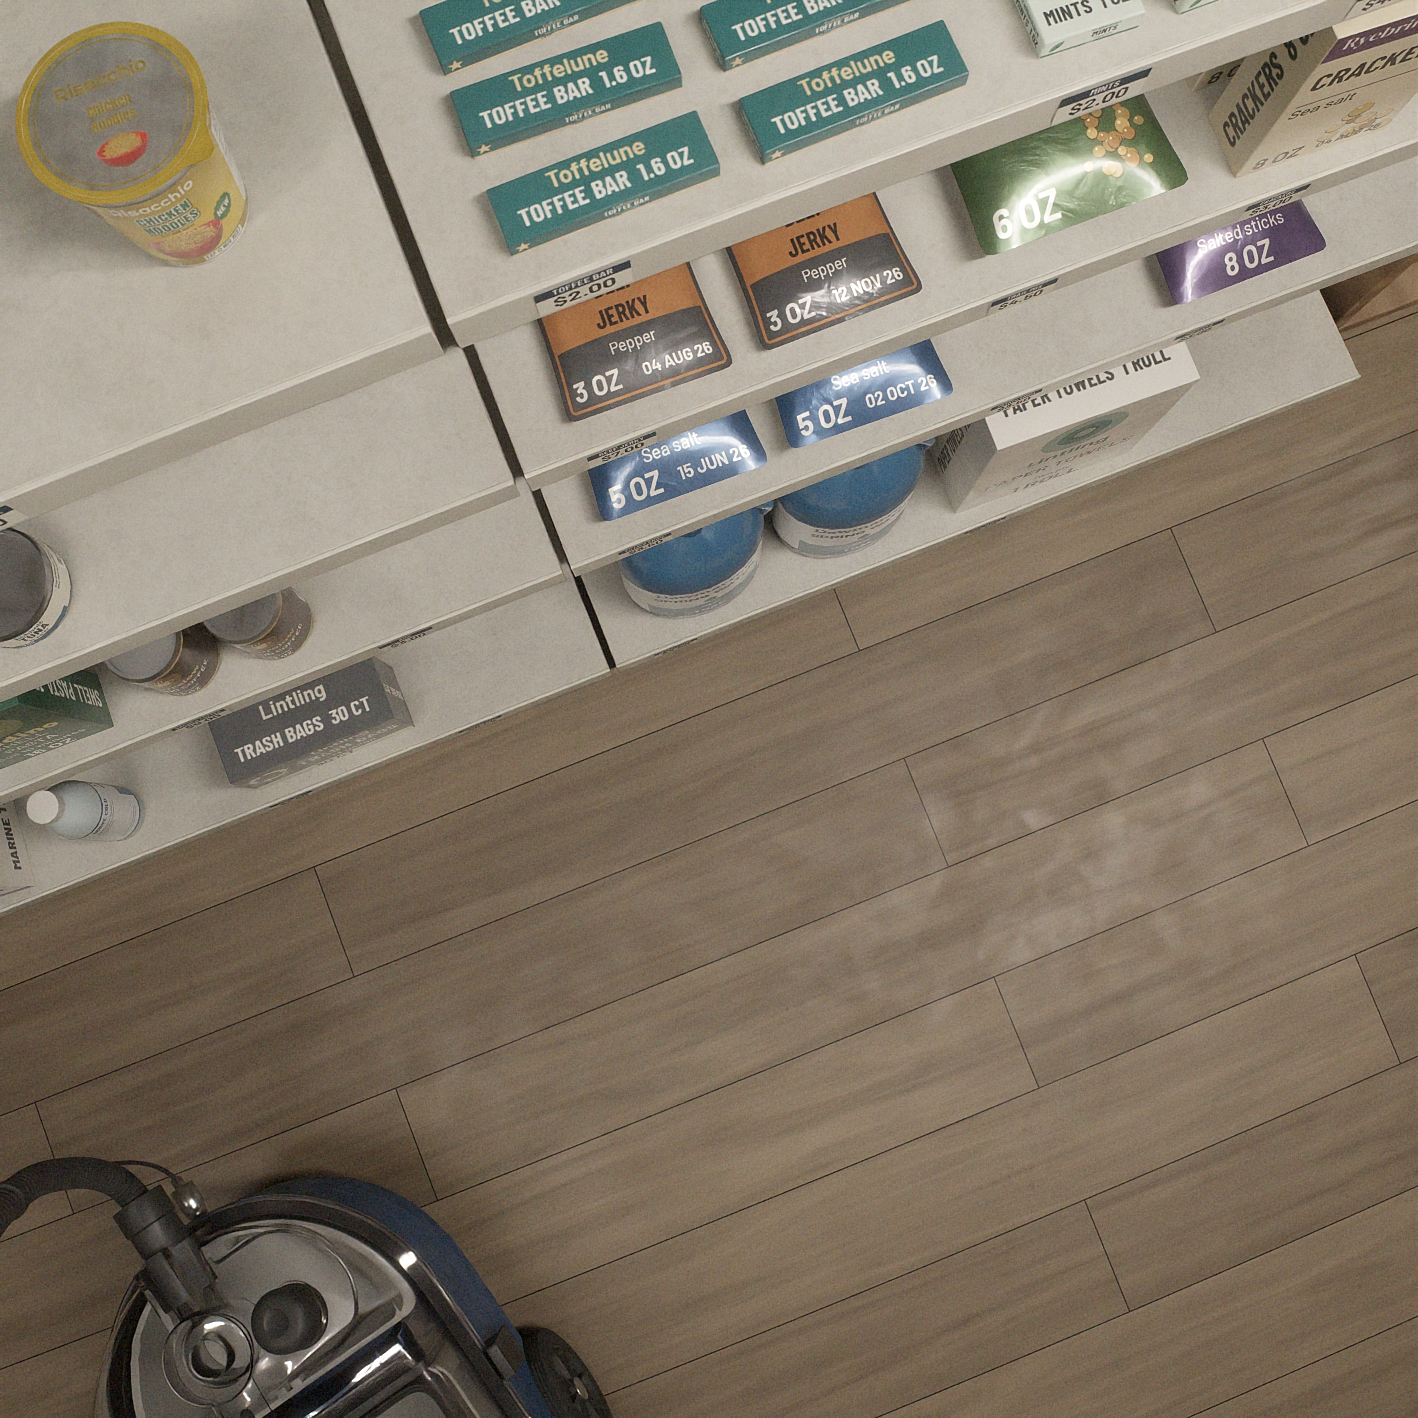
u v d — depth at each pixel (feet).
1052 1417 5.666
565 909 5.902
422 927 5.896
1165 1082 5.811
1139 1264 5.731
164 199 2.160
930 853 5.919
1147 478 6.090
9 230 2.458
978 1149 5.786
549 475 3.450
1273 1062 5.817
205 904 5.911
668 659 6.014
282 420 3.432
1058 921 5.886
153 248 2.343
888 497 5.005
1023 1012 5.846
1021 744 5.967
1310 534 6.060
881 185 2.556
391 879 5.918
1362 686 5.987
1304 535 6.060
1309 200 4.580
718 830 5.934
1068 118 2.572
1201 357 5.708
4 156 2.474
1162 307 4.541
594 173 2.415
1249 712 5.977
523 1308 5.725
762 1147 5.792
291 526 3.403
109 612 3.382
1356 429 6.110
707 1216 5.762
